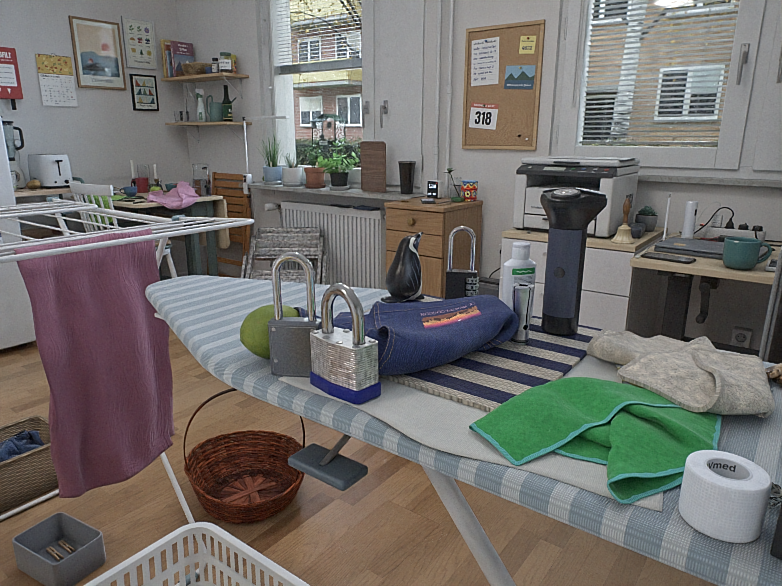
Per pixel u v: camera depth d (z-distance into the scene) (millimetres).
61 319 923
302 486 1885
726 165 2282
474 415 473
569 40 2540
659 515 350
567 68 2571
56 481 1866
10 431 1948
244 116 3897
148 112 4051
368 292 841
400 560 1559
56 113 3574
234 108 3941
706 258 1876
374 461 2029
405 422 459
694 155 2342
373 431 458
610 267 2096
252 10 3641
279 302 537
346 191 3279
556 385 488
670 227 2439
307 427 2263
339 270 3523
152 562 1550
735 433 446
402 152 3203
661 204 2441
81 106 3686
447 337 559
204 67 3849
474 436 440
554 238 624
